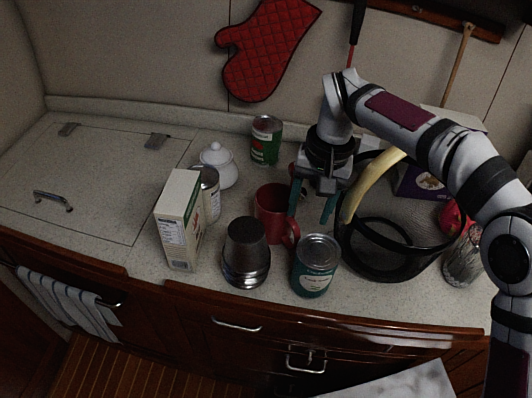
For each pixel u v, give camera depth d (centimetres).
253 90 78.1
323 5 65.9
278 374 97.1
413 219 72.8
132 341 104.6
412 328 53.0
